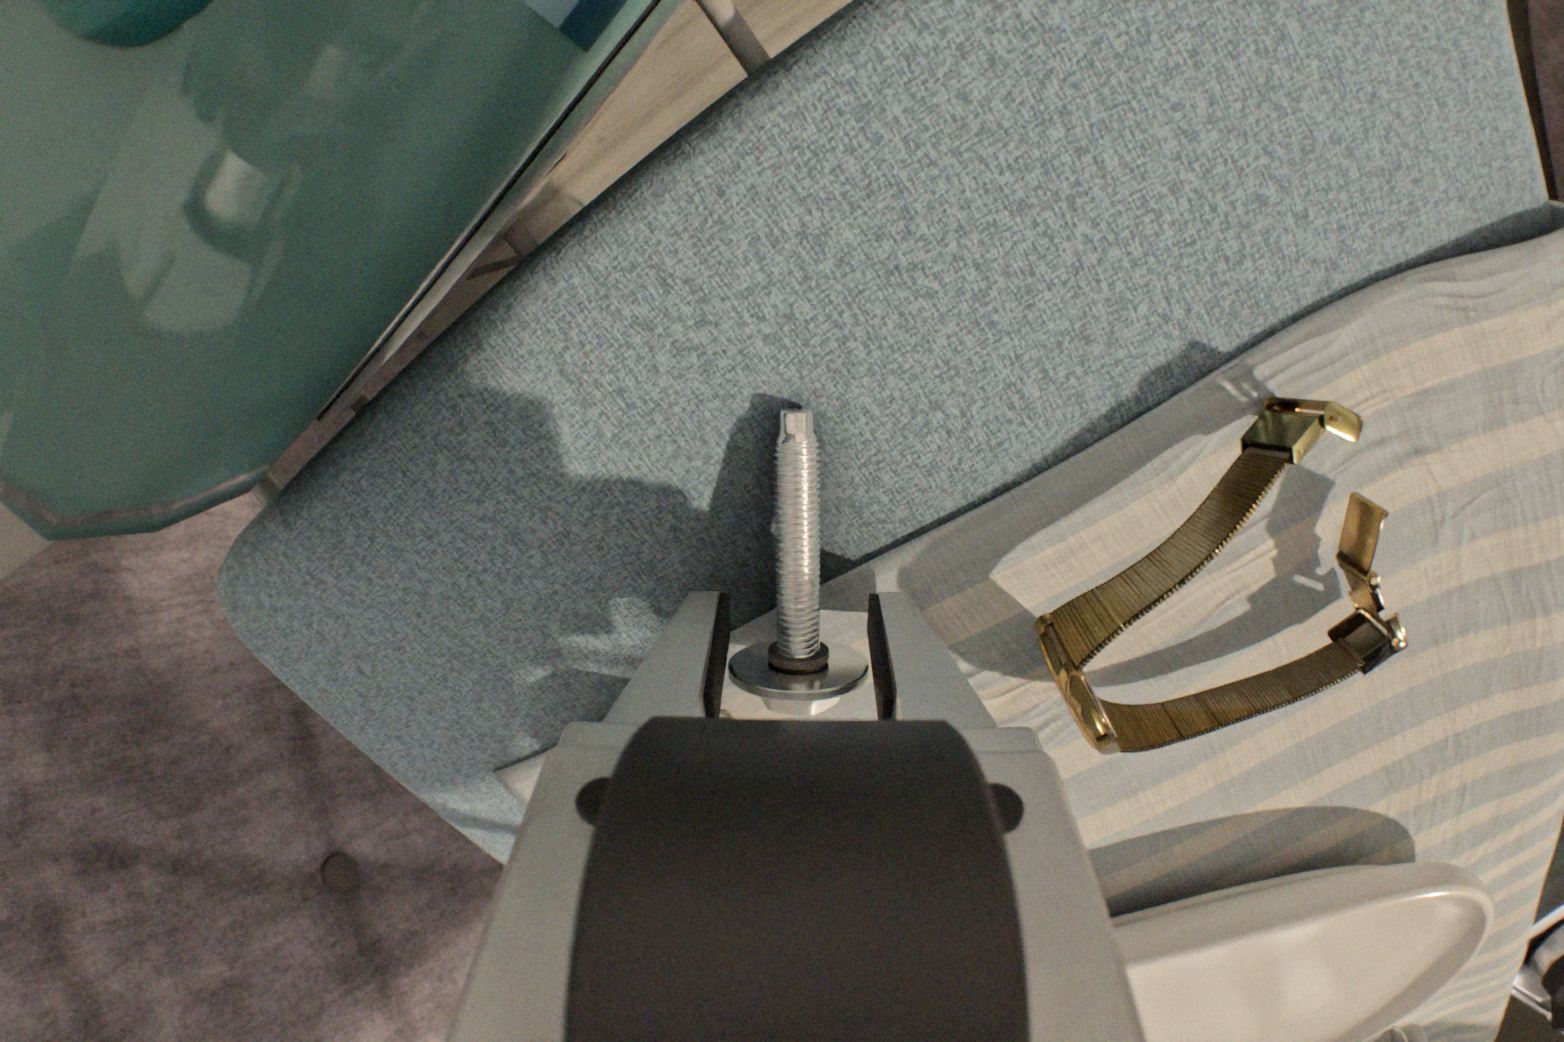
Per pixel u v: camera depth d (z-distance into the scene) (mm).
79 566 307
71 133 65
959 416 135
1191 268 118
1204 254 116
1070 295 122
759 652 151
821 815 50
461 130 99
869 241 121
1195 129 106
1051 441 136
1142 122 107
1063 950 58
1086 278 120
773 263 124
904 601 143
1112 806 185
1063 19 100
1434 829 189
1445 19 86
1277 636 154
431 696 184
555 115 118
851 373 133
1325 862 197
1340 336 118
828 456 141
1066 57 103
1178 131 107
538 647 172
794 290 126
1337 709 164
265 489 177
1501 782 175
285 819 352
